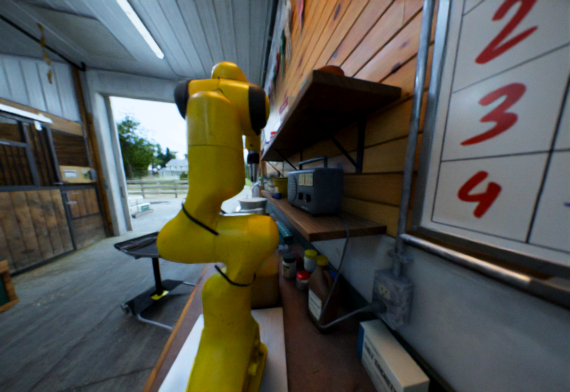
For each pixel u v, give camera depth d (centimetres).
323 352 42.1
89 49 264.3
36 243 232.3
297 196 57.2
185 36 244.1
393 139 40.0
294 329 48.5
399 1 36.7
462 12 25.4
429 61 31.3
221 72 38.4
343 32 57.7
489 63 22.8
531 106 19.6
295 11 108.4
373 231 41.2
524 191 20.4
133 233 384.7
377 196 45.3
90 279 208.5
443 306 30.3
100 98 329.2
